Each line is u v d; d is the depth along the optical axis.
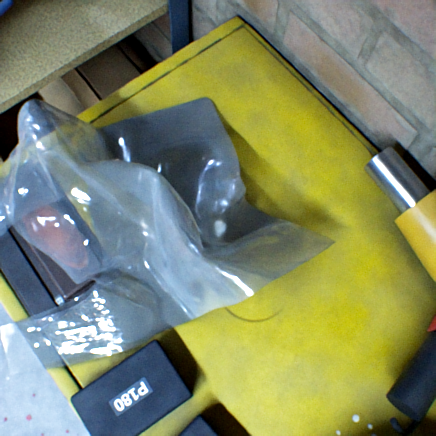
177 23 0.766
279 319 0.525
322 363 0.510
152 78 0.625
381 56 0.504
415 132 0.532
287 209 0.568
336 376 0.506
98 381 0.477
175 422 0.488
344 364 0.510
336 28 0.534
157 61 1.037
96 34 0.697
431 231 0.496
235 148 0.594
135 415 0.467
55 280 0.522
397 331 0.523
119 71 0.925
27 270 0.531
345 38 0.532
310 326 0.523
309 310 0.529
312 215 0.566
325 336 0.520
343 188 0.579
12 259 0.535
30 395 1.336
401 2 0.442
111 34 0.697
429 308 0.532
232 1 0.669
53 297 0.525
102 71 0.912
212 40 0.648
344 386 0.503
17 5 0.712
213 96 0.618
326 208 0.570
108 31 0.699
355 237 0.559
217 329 0.520
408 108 0.518
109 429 0.462
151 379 0.478
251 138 0.599
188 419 0.489
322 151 0.595
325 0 0.521
